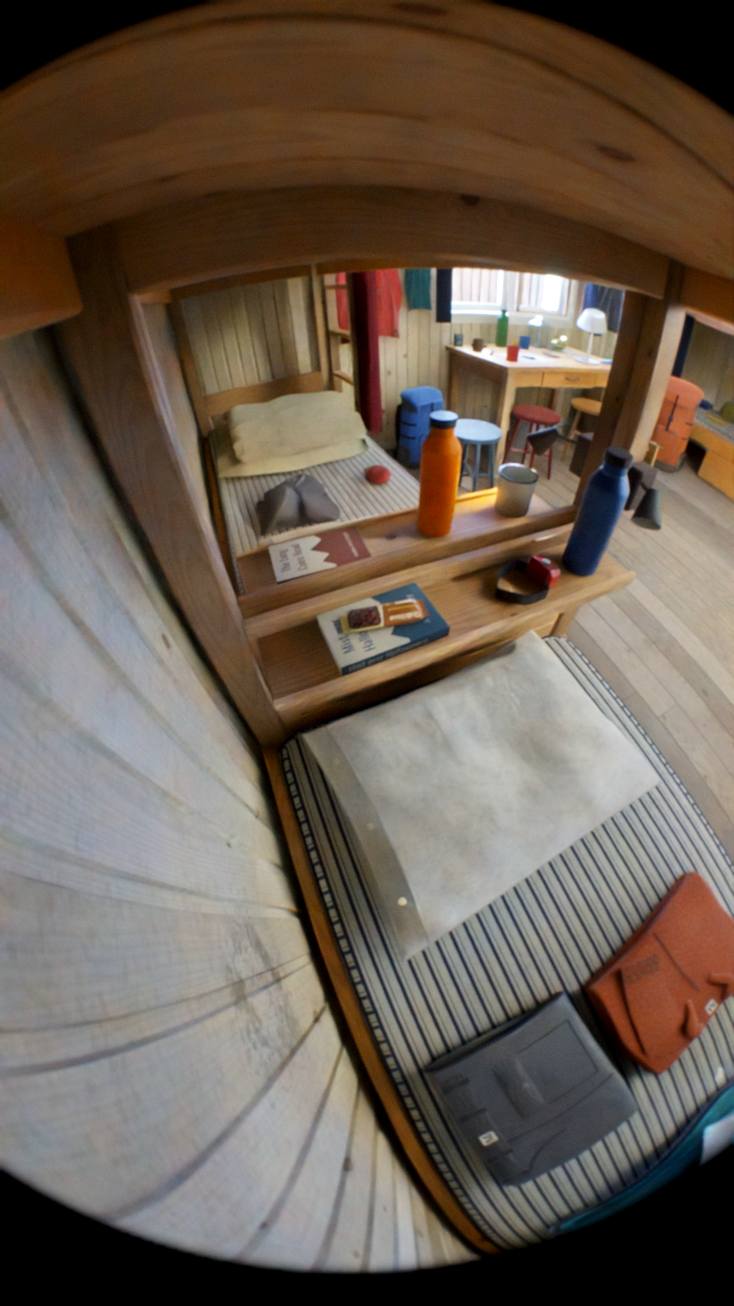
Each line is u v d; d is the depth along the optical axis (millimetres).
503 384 1975
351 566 665
